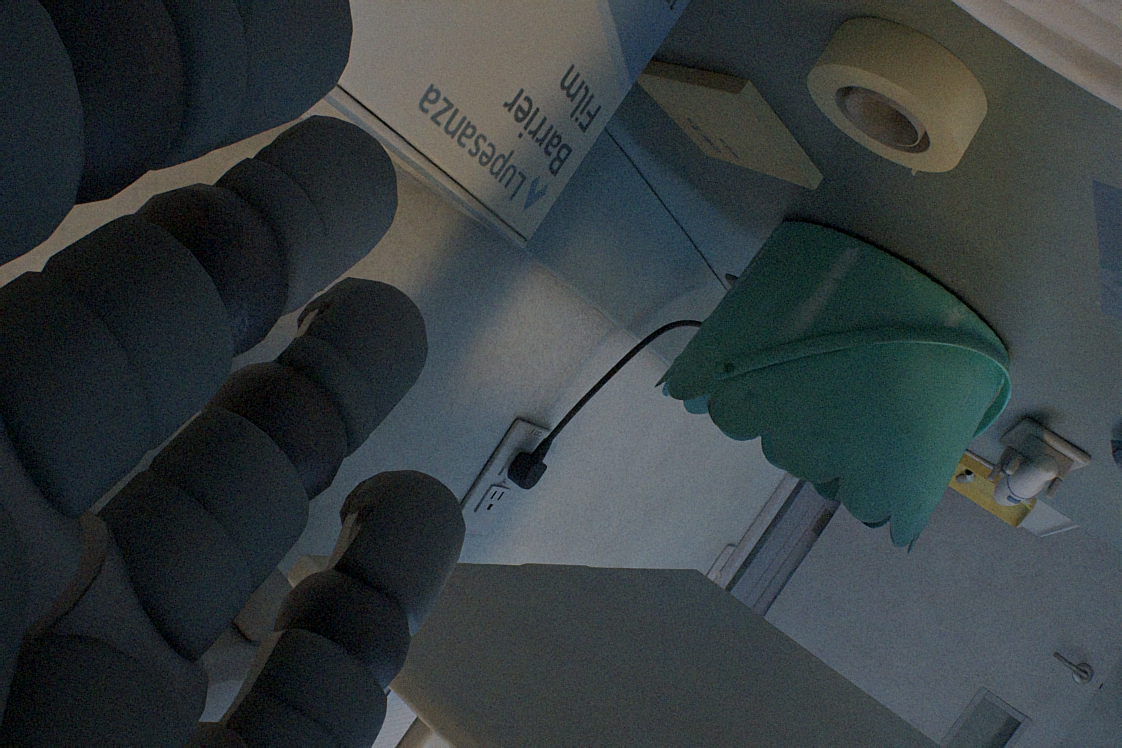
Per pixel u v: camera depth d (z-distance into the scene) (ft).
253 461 0.215
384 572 0.268
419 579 0.276
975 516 7.871
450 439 2.102
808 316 1.383
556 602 1.058
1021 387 1.588
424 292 1.721
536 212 0.903
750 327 1.442
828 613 8.307
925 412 1.339
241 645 1.530
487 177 0.795
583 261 1.997
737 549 5.540
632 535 3.649
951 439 1.381
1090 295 0.985
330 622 0.251
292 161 0.202
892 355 1.329
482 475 2.304
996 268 1.126
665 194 2.039
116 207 1.094
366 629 0.253
